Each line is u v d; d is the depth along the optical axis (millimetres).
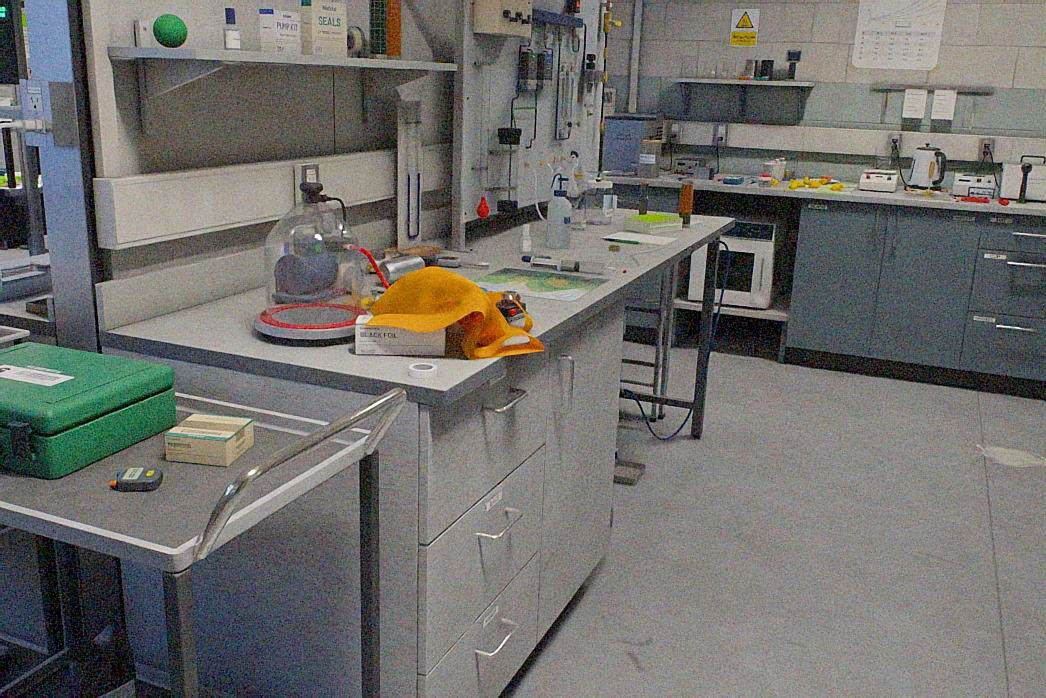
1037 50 4792
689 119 5553
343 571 1731
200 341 1781
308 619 1793
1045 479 3627
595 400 2432
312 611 1785
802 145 5293
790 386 4646
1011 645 2524
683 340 5411
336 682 1803
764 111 5378
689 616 2608
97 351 1845
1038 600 2754
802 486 3485
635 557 2921
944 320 4628
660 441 3874
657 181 5004
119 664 1745
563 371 2173
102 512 1311
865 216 4659
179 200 1921
